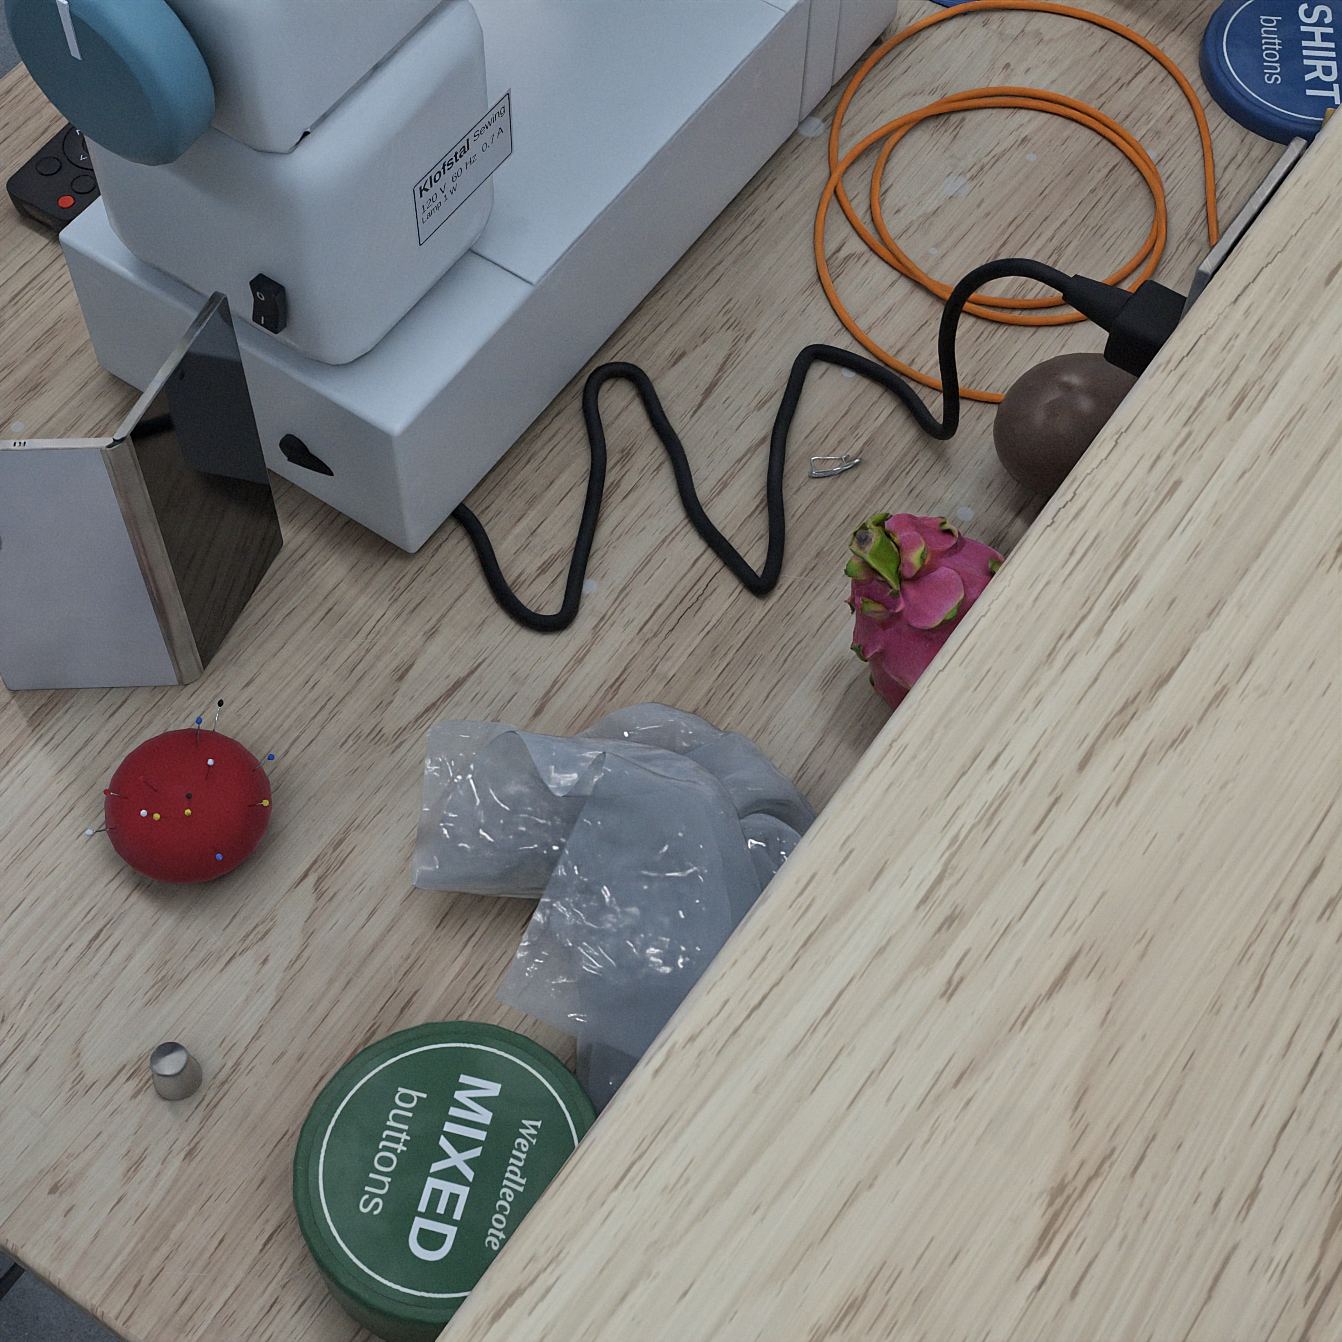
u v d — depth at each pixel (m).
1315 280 0.526
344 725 0.878
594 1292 0.403
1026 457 0.903
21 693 0.882
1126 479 0.496
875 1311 0.402
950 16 1.082
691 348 0.976
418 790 0.864
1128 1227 0.411
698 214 0.983
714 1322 0.400
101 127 0.732
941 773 0.458
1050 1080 0.425
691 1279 0.404
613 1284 0.404
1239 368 0.512
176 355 0.769
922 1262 0.407
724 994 0.432
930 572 0.813
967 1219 0.411
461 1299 0.723
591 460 0.939
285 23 0.702
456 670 0.891
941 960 0.437
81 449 0.749
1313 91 1.046
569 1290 0.403
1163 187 1.024
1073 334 0.984
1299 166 0.545
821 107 1.050
